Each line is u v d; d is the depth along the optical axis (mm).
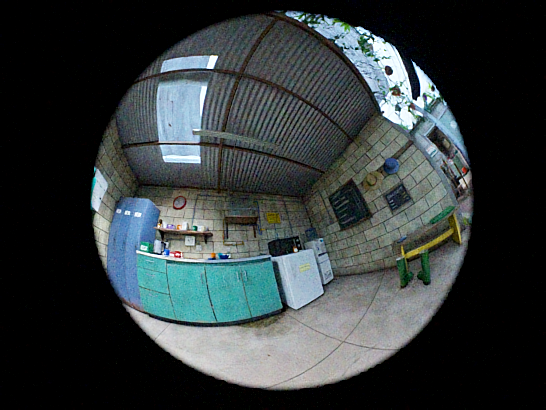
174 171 1169
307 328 462
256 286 934
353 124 1311
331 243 1970
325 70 545
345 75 556
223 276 837
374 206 1273
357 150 1516
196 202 1511
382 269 926
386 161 969
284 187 2455
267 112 1027
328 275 1576
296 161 1857
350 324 325
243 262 1055
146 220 627
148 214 685
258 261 1145
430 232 375
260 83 669
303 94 875
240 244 1528
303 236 2258
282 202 2513
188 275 630
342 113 1135
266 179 2090
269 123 1175
